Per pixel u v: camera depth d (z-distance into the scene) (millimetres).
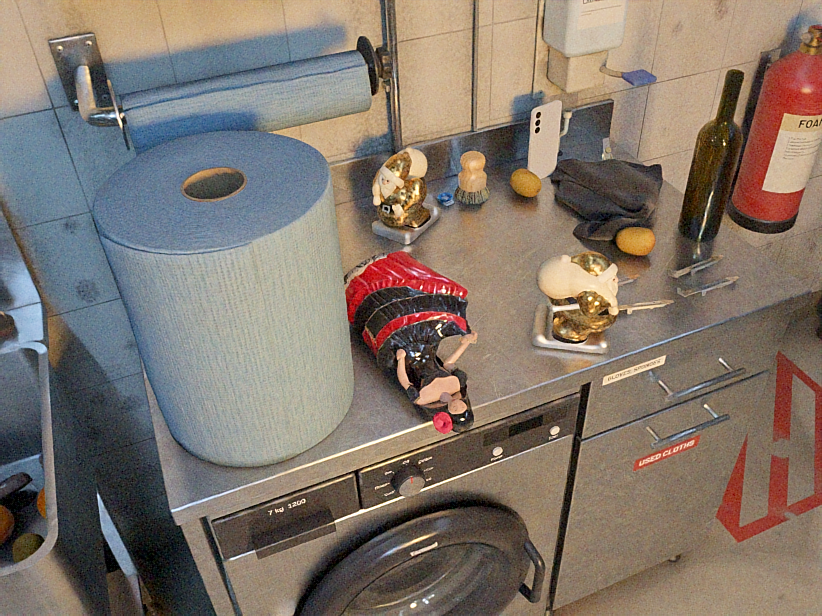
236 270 820
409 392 1076
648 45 1622
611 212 1418
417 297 1136
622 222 1372
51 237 1352
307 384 977
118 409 1639
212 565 1114
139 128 1056
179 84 1094
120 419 1657
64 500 1107
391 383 1139
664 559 1746
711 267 1331
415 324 1118
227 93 1087
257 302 857
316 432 1037
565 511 1450
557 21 1416
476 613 1461
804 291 1272
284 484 1031
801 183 1801
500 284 1314
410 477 1128
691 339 1214
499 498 1307
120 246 816
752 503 2002
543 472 1313
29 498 1358
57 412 1238
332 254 933
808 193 2152
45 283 1400
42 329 1324
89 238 1382
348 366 1071
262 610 1226
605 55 1476
